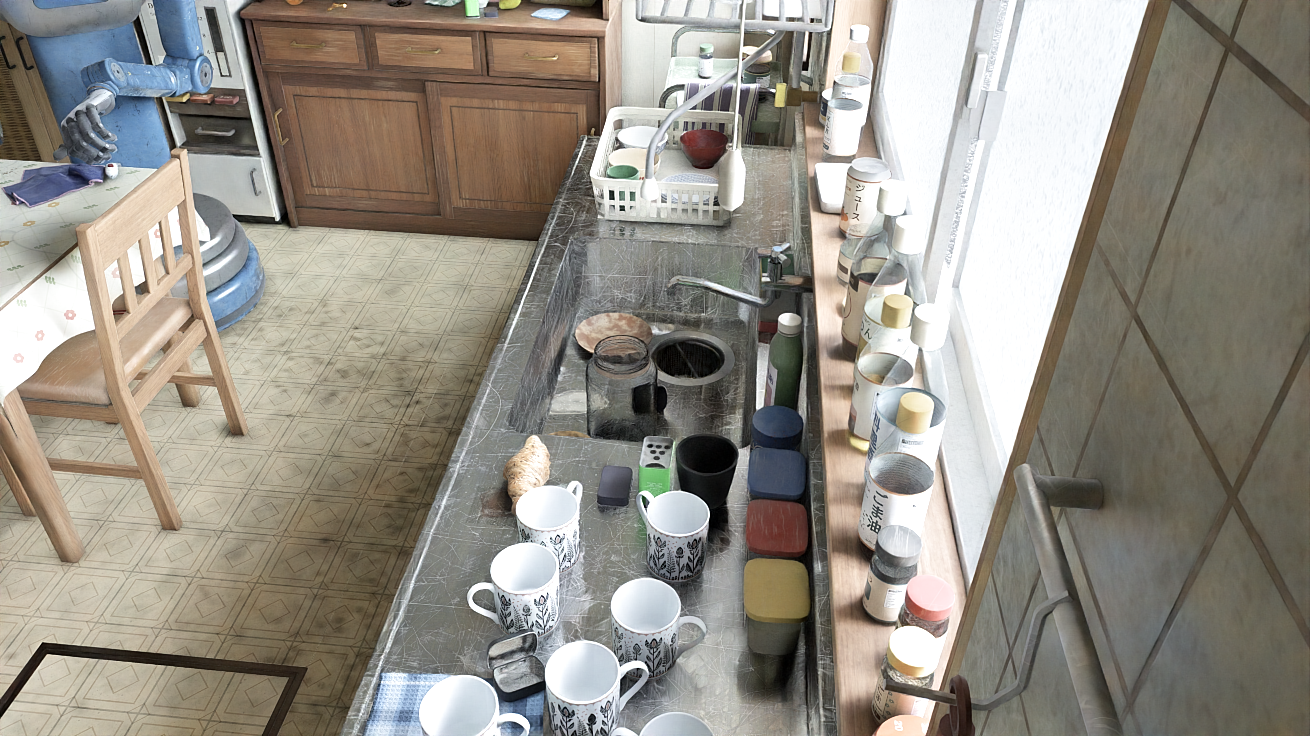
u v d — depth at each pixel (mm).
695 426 1825
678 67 3038
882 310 1033
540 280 1908
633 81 3686
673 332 2073
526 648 1185
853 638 911
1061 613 339
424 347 3100
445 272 3471
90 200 2349
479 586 1180
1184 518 318
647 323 2100
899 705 802
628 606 1206
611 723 1095
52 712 2027
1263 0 293
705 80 2812
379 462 2663
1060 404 443
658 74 3661
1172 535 326
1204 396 311
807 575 1201
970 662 560
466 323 3214
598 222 2104
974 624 558
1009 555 502
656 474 1365
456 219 3642
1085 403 412
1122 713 354
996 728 502
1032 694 452
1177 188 341
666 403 1842
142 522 2466
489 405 1593
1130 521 359
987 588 537
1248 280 290
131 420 2238
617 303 2134
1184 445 322
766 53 2752
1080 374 420
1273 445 270
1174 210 342
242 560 2371
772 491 1318
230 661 2135
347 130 3488
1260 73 291
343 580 2327
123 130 3011
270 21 3248
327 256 3546
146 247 2193
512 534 1363
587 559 1329
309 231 3692
